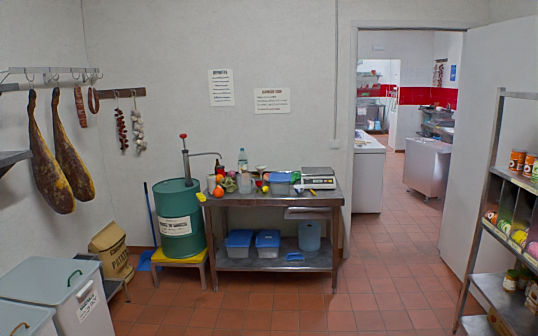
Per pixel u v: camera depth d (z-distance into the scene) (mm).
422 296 2285
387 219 3607
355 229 3399
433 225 3403
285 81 2439
